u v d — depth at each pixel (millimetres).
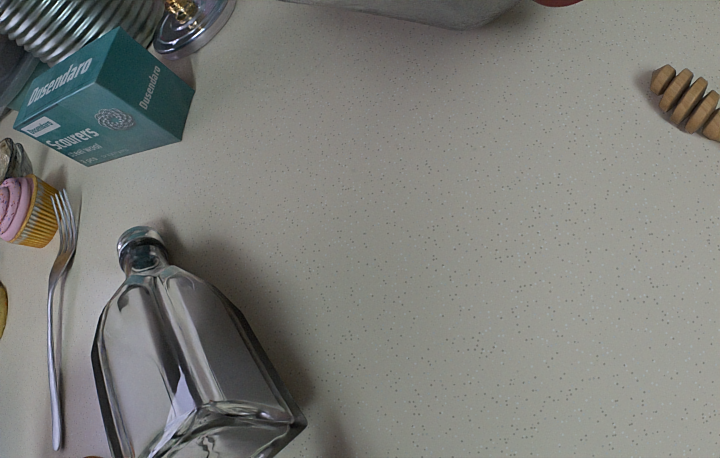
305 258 193
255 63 257
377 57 218
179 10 286
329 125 215
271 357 183
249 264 205
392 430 152
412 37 214
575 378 133
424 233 175
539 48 182
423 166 186
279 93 238
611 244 143
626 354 128
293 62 243
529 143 169
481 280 159
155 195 253
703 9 151
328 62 231
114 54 206
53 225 290
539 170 164
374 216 187
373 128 203
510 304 151
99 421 212
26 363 262
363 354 167
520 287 152
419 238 175
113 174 282
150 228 220
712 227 127
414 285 169
